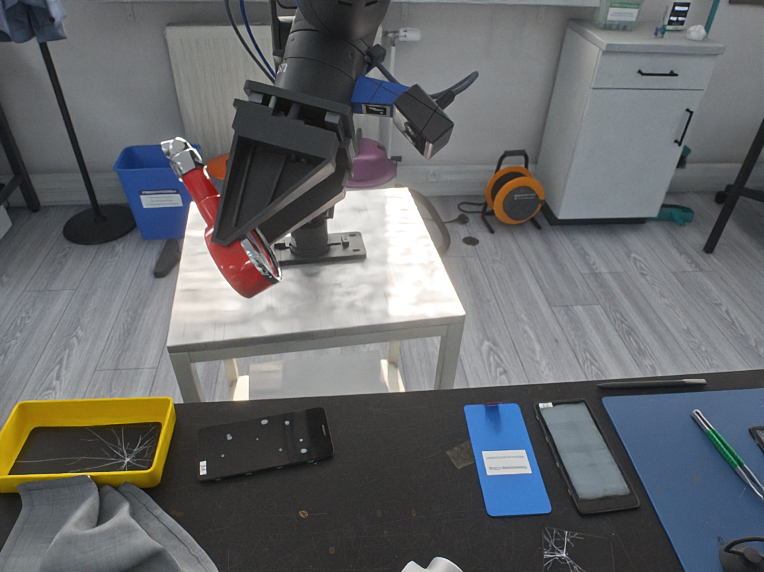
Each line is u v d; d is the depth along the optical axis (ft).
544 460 2.001
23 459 1.906
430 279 2.947
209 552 1.696
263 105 1.192
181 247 7.211
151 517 1.773
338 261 3.051
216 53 6.698
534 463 1.983
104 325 5.988
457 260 7.167
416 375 5.558
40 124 7.351
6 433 1.903
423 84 7.549
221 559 1.681
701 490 1.904
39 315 6.080
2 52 6.733
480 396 2.233
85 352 5.657
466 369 5.644
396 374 4.600
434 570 1.562
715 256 7.439
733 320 6.380
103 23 6.659
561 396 2.245
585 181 7.283
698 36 6.308
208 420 2.096
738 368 5.759
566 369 5.683
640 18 7.252
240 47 6.669
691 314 6.445
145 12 6.634
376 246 3.179
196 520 1.778
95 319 6.060
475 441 2.053
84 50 6.829
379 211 3.492
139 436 2.004
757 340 6.116
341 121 1.203
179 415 2.110
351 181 6.804
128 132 7.553
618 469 1.962
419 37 6.840
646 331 6.184
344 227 3.330
